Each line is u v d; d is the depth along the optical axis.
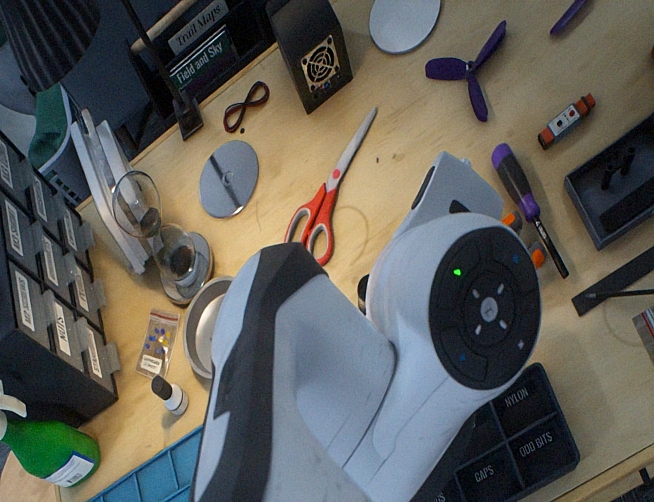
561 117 0.652
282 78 0.818
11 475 1.237
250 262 0.343
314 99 0.778
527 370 0.610
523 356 0.301
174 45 1.678
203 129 0.855
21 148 2.091
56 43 0.402
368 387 0.336
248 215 0.801
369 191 0.739
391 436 0.332
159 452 0.786
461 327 0.292
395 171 0.730
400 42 0.752
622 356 0.600
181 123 0.849
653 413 0.581
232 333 0.309
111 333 0.858
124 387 0.834
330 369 0.330
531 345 0.302
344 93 0.776
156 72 1.765
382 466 0.343
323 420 0.337
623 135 0.620
